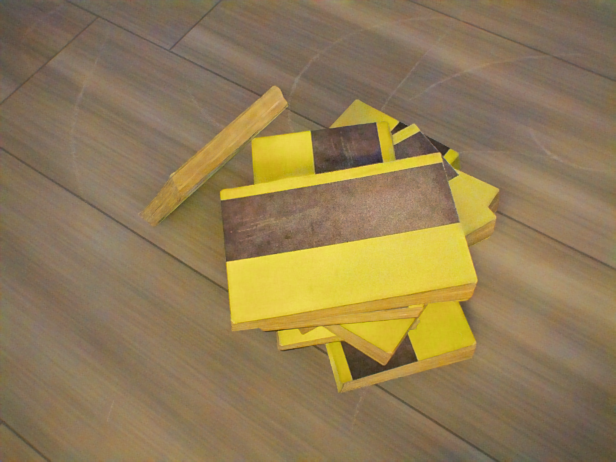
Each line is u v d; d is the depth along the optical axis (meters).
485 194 0.571
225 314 0.617
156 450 0.563
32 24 0.834
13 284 0.655
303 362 0.588
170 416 0.576
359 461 0.543
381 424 0.555
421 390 0.566
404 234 0.502
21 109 0.766
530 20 0.758
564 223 0.629
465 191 0.554
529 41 0.743
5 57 0.810
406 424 0.554
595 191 0.643
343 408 0.565
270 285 0.491
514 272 0.610
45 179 0.714
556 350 0.572
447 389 0.564
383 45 0.761
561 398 0.552
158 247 0.659
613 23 0.744
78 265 0.658
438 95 0.718
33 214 0.693
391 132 0.635
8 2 0.859
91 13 0.833
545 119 0.689
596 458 0.527
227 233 0.516
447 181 0.519
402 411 0.559
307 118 0.720
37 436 0.579
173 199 0.547
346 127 0.576
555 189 0.648
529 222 0.633
